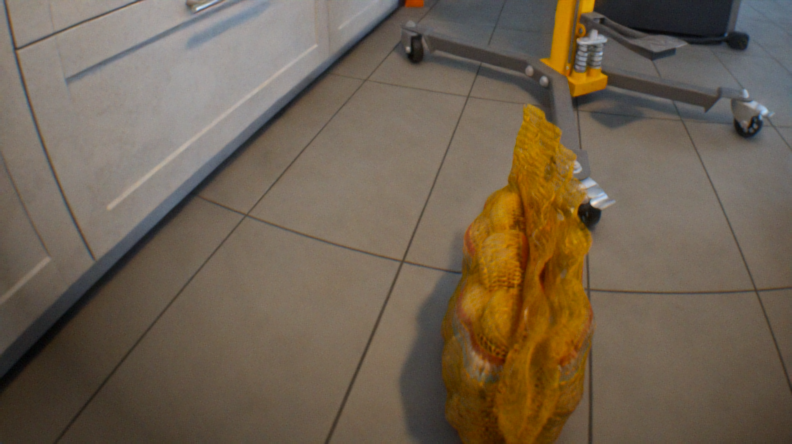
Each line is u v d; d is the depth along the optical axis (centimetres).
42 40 35.2
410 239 70.4
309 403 38.4
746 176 89.1
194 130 64.9
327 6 111.8
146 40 53.6
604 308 57.2
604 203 69.5
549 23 190.7
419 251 67.7
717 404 38.3
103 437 23.2
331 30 115.6
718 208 79.1
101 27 44.3
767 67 154.7
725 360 45.1
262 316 49.8
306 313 52.1
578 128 110.3
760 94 131.5
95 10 43.2
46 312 33.7
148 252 54.6
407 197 80.9
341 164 88.4
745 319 51.6
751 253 65.7
